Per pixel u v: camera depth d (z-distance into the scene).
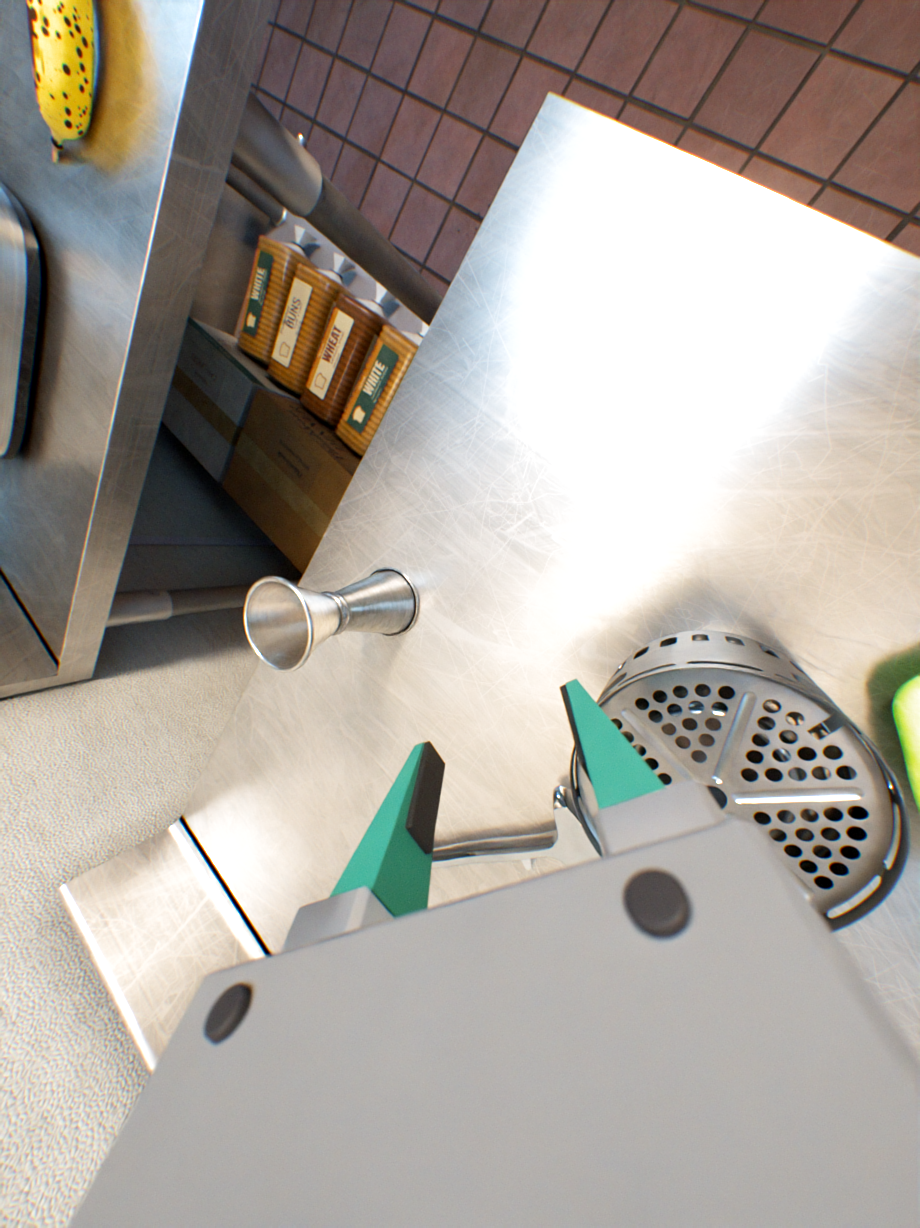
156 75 0.297
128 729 0.566
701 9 0.820
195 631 0.751
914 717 0.157
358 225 0.463
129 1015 0.363
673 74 0.853
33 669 0.529
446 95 1.071
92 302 0.377
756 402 0.180
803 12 0.754
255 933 0.438
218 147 0.317
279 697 0.363
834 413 0.169
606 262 0.199
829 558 0.176
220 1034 0.054
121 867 0.432
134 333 0.358
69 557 0.474
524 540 0.238
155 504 0.957
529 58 0.973
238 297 1.179
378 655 0.303
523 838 0.256
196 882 0.457
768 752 0.136
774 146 0.797
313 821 0.366
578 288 0.207
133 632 0.680
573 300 0.209
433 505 0.263
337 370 0.901
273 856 0.402
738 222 0.175
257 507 0.960
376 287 0.956
